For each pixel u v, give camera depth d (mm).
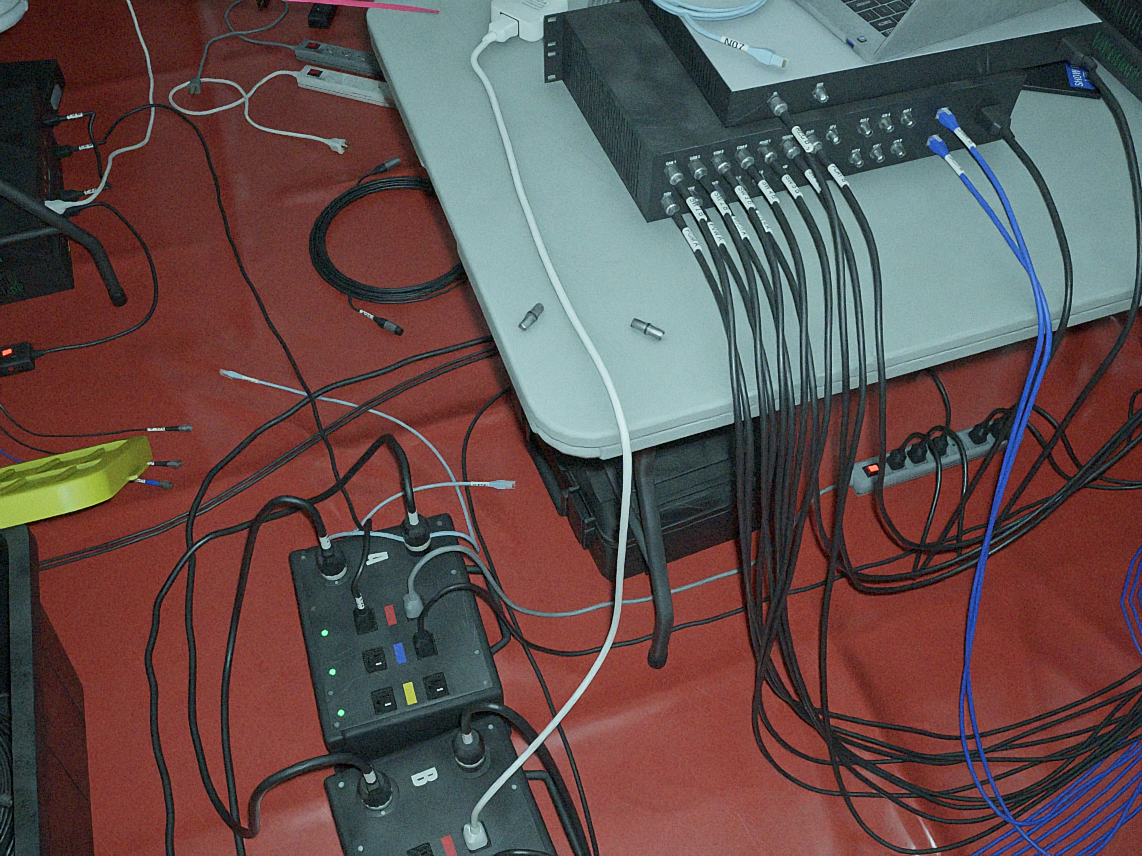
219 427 1866
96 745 1523
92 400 1895
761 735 1559
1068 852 1465
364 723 1400
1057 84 1287
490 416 1895
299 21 2608
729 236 1121
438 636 1476
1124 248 1127
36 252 1953
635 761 1531
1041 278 1096
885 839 1472
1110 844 1472
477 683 1437
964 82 1141
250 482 1792
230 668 1590
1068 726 1576
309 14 2575
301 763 1188
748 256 1009
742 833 1473
